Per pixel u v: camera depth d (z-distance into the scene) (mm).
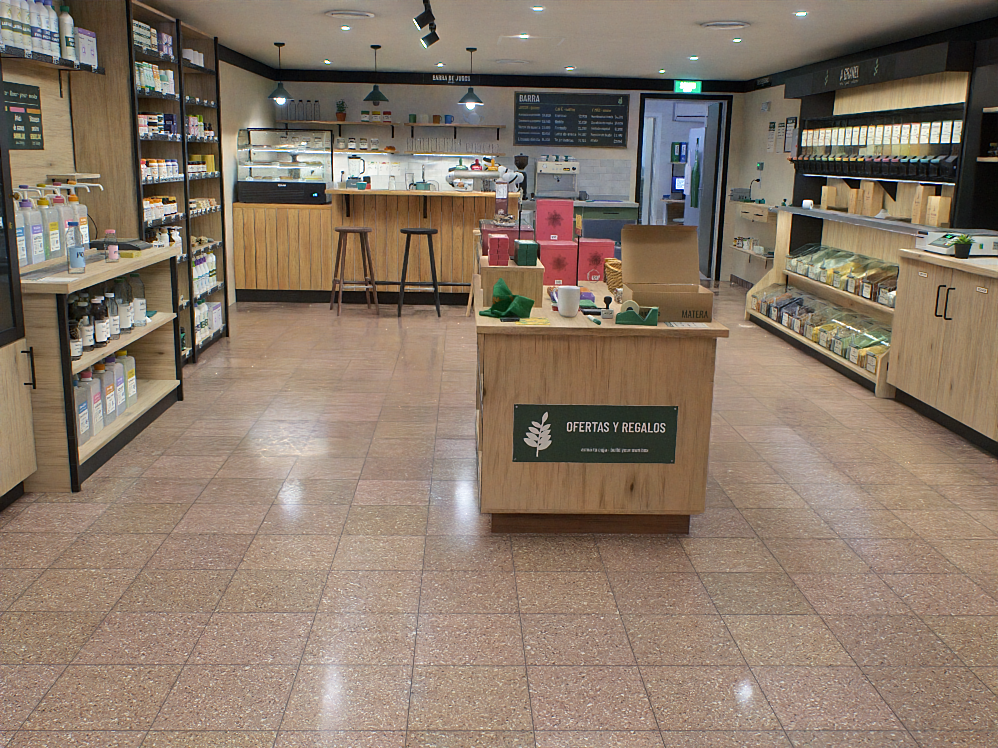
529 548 3521
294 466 4373
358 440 4787
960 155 5592
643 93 10899
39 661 2678
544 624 2954
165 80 5821
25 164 4608
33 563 3302
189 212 6222
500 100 10873
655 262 3797
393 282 8858
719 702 2551
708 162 11806
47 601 3030
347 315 8410
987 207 5612
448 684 2608
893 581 3312
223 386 5810
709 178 11674
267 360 6550
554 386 3511
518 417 3528
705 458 3603
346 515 3800
